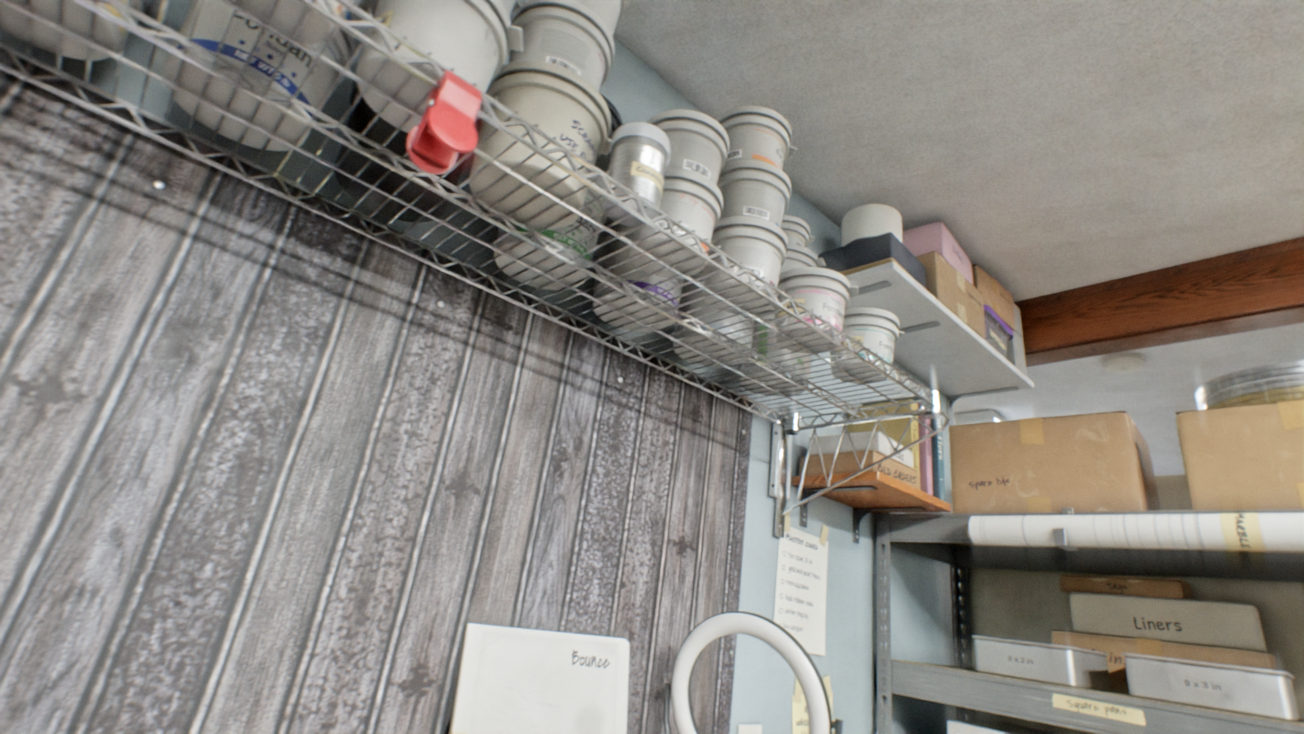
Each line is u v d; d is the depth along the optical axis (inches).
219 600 27.84
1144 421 117.57
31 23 25.13
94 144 27.97
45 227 26.31
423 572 33.96
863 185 66.62
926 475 60.01
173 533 27.21
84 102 27.55
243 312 30.61
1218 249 68.83
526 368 40.91
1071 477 56.12
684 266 36.10
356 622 31.29
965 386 81.52
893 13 48.01
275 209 32.49
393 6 25.29
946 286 66.09
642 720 41.65
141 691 25.56
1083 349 78.95
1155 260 72.07
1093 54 49.03
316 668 29.77
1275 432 47.36
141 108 29.55
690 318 41.51
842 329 47.23
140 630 25.89
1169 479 64.02
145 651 25.87
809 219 69.75
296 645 29.43
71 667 24.32
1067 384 106.68
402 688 32.12
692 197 34.76
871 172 64.62
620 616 42.08
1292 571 55.33
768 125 41.01
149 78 30.00
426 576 34.03
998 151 59.69
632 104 53.33
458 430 36.89
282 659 28.96
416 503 34.42
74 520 25.17
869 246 61.66
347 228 34.84
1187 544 45.73
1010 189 64.29
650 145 31.76
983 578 73.14
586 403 43.71
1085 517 50.62
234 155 31.18
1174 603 56.77
